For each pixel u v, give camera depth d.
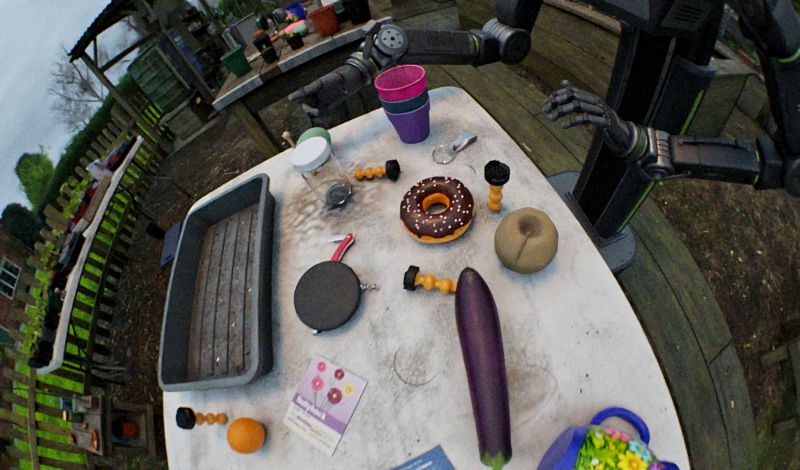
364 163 0.482
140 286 1.753
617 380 0.219
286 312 0.374
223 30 3.212
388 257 0.373
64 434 0.729
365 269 0.374
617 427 0.194
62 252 0.855
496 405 0.219
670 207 0.930
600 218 0.712
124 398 1.247
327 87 0.394
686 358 0.642
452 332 0.302
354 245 0.398
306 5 1.628
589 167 0.688
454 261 0.344
